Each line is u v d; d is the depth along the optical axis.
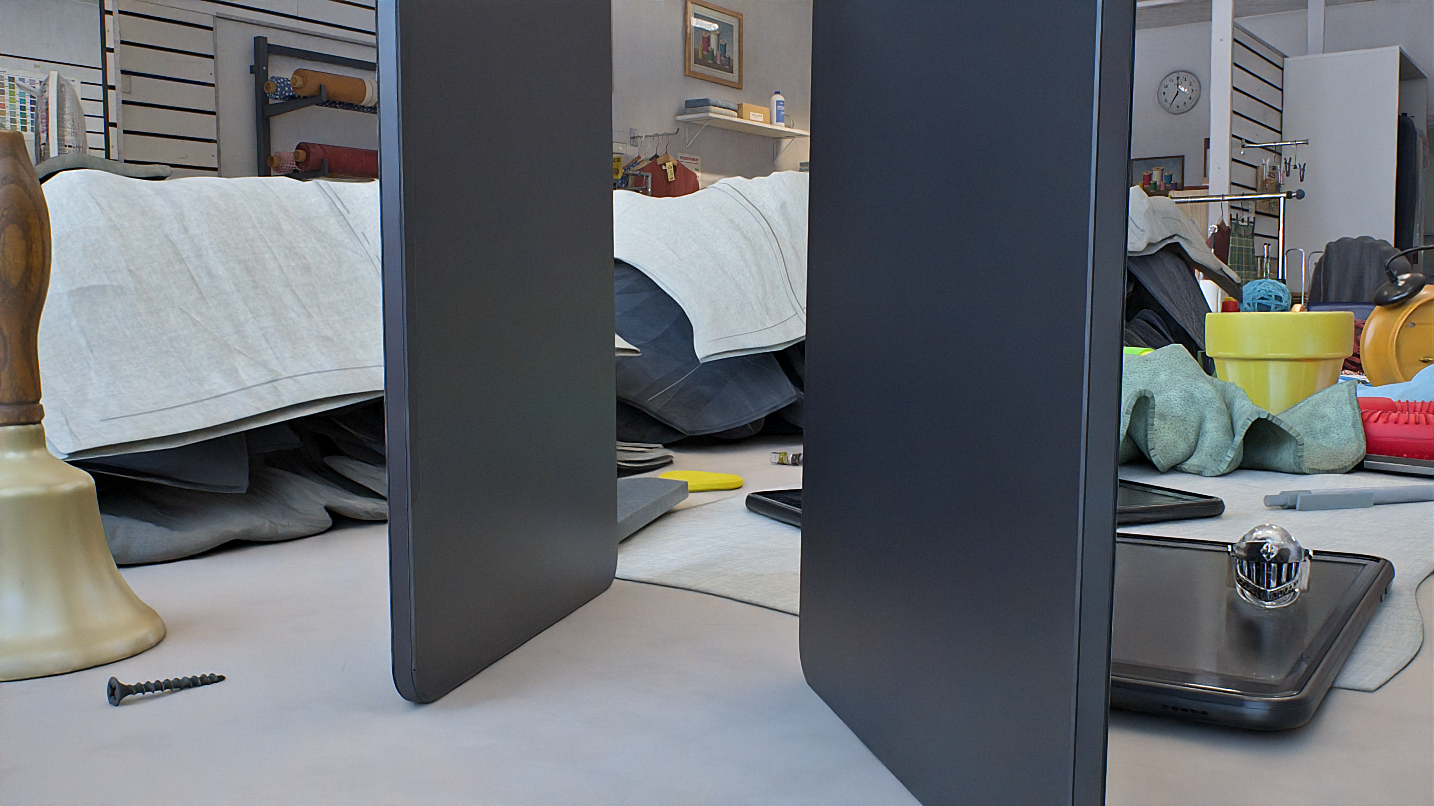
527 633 0.409
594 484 0.467
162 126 4.531
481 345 0.373
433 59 0.342
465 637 0.365
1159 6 8.102
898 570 0.287
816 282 0.352
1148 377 0.836
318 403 0.594
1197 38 8.873
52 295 0.556
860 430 0.314
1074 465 0.206
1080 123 0.205
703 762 0.301
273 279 0.635
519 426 0.401
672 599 0.468
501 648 0.389
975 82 0.246
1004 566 0.232
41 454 0.399
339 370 0.613
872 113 0.306
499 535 0.387
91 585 0.395
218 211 0.643
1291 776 0.289
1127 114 0.201
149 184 0.644
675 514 0.648
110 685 0.348
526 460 0.406
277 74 4.920
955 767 0.254
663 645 0.405
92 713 0.339
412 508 0.334
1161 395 0.817
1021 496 0.226
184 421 0.536
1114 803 0.274
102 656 0.384
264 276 0.633
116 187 0.622
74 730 0.326
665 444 0.987
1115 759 0.301
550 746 0.312
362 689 0.360
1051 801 0.214
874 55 0.304
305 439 0.721
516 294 0.397
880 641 0.299
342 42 5.156
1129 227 1.510
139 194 0.627
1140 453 0.822
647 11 6.689
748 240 1.001
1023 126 0.225
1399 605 0.443
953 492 0.256
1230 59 5.447
